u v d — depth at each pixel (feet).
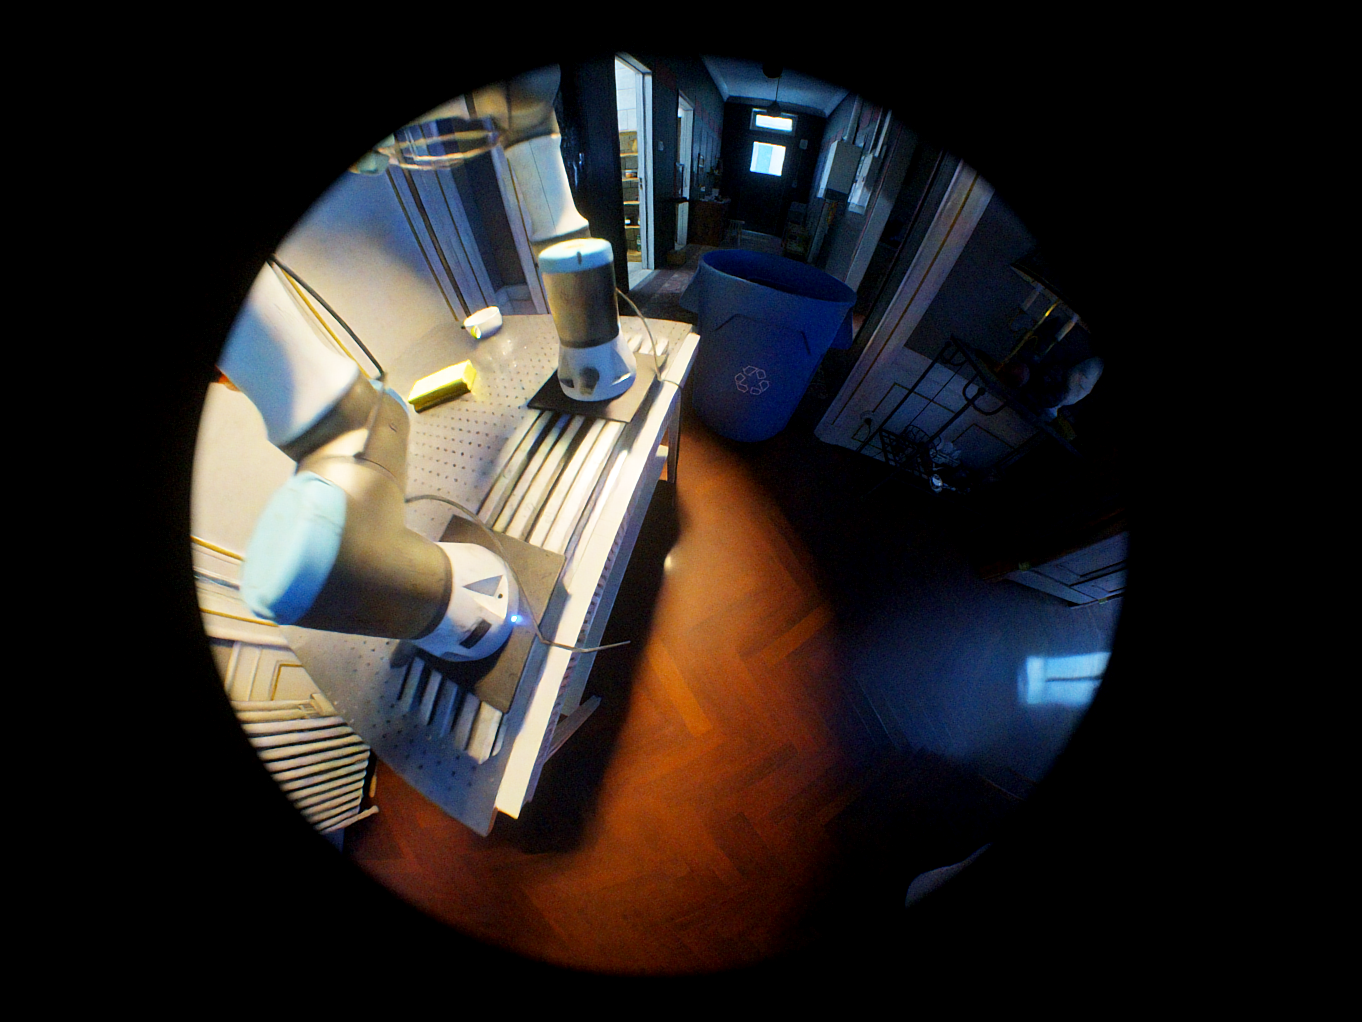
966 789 1.677
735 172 11.346
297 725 1.010
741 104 6.606
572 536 1.046
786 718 2.608
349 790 1.323
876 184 3.446
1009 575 2.729
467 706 0.680
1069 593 2.291
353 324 1.527
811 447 4.393
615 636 3.087
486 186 1.783
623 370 1.216
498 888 1.393
